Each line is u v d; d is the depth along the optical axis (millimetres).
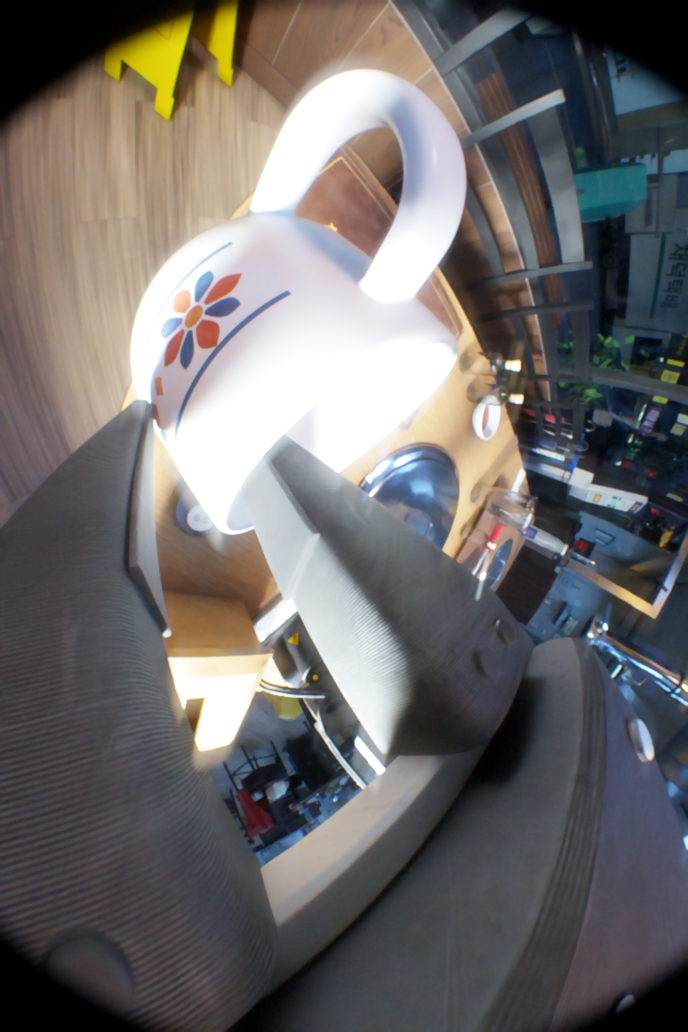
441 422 377
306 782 2083
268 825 1196
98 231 213
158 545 199
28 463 372
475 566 802
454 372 342
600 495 1466
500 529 776
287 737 2299
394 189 310
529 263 388
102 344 394
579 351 589
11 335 206
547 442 1367
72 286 256
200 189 286
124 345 437
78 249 210
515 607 3053
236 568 269
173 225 320
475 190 378
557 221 247
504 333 1029
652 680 494
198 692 173
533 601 2895
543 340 922
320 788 1833
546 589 2806
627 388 795
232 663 195
